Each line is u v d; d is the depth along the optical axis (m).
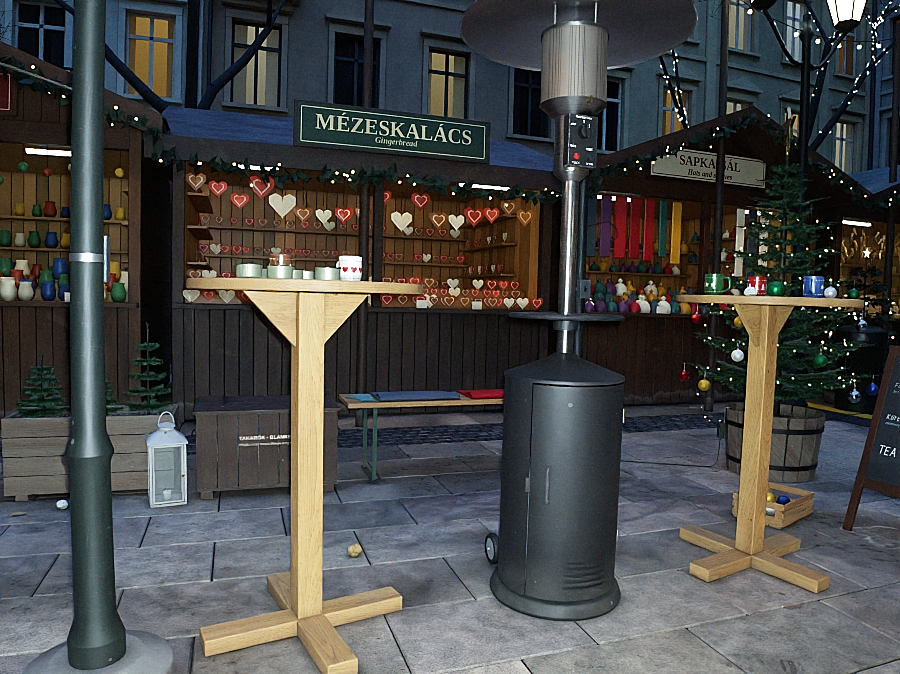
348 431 4.905
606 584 2.153
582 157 2.126
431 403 3.650
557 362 2.169
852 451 4.591
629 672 1.780
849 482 3.768
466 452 4.344
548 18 2.244
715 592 2.295
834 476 3.900
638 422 5.577
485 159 5.084
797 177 3.797
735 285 3.983
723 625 2.050
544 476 2.077
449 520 3.003
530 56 2.482
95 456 1.525
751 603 2.207
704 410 6.247
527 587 2.125
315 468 1.931
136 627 1.936
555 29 2.092
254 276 1.777
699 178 6.459
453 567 2.476
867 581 2.385
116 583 2.224
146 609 2.052
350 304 1.984
